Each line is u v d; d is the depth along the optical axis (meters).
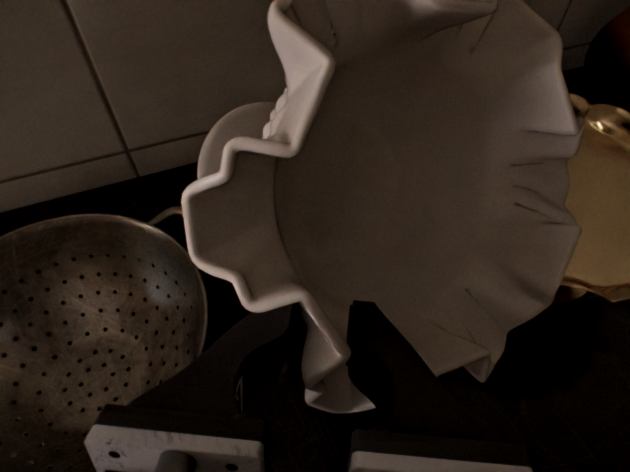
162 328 0.382
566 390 0.371
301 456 0.338
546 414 0.359
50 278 0.385
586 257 0.348
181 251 0.349
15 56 0.378
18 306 0.373
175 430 0.105
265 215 0.162
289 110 0.138
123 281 0.397
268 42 0.459
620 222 0.371
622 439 0.347
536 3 0.557
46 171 0.472
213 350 0.142
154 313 0.389
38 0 0.354
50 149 0.455
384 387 0.144
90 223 0.372
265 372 0.153
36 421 0.344
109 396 0.363
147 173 0.525
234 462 0.102
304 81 0.135
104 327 0.398
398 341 0.150
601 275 0.338
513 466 0.101
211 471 0.105
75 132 0.451
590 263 0.344
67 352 0.385
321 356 0.153
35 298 0.381
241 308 0.417
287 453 0.339
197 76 0.457
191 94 0.470
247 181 0.147
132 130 0.475
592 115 0.448
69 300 0.392
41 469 0.306
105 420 0.106
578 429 0.352
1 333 0.363
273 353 0.151
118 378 0.373
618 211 0.379
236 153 0.127
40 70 0.394
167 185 0.516
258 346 0.144
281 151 0.124
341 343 0.143
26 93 0.404
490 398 0.367
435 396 0.129
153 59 0.427
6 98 0.401
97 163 0.489
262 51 0.464
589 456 0.339
